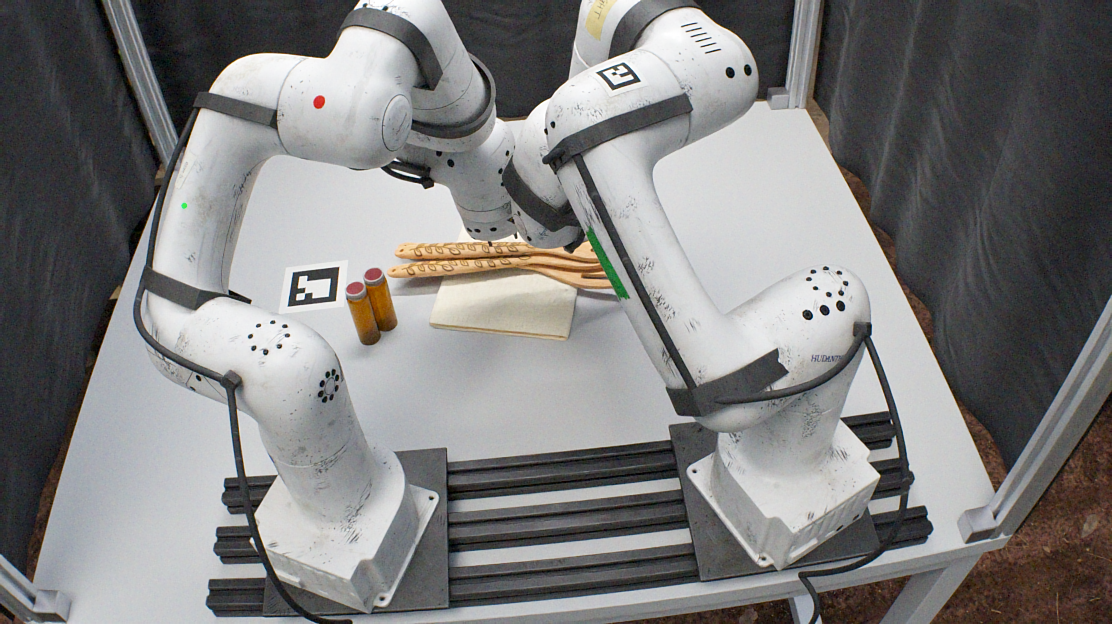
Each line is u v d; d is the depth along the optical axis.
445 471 0.831
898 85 1.009
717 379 0.546
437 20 0.635
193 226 0.623
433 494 0.807
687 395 0.558
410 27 0.611
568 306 1.019
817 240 1.095
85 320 1.021
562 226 0.772
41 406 0.878
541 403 0.931
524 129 0.733
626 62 0.569
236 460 0.565
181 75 1.217
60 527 0.829
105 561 0.800
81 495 0.860
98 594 0.772
